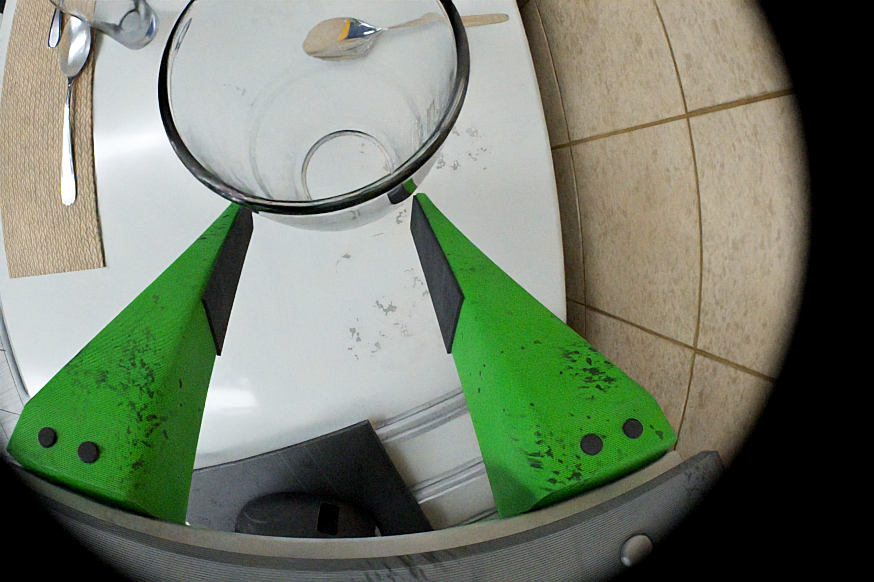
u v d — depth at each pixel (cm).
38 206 30.6
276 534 25.4
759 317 16.6
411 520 31.9
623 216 34.7
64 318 31.4
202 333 8.5
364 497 31.4
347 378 33.8
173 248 32.4
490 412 7.1
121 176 31.9
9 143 30.0
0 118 29.8
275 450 31.1
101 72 31.4
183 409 6.6
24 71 30.0
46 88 30.4
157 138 32.1
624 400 5.8
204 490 30.2
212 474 30.3
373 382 34.0
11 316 30.6
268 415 33.3
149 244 32.2
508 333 7.8
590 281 42.2
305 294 33.4
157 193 32.2
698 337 23.7
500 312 8.5
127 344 6.8
